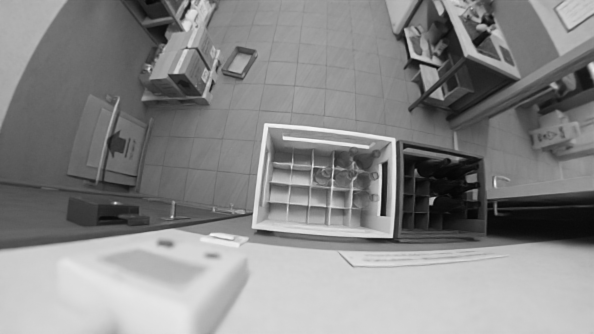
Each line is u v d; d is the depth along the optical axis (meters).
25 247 0.105
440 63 1.619
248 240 0.435
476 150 1.697
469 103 1.384
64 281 0.071
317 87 1.780
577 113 1.352
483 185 0.532
